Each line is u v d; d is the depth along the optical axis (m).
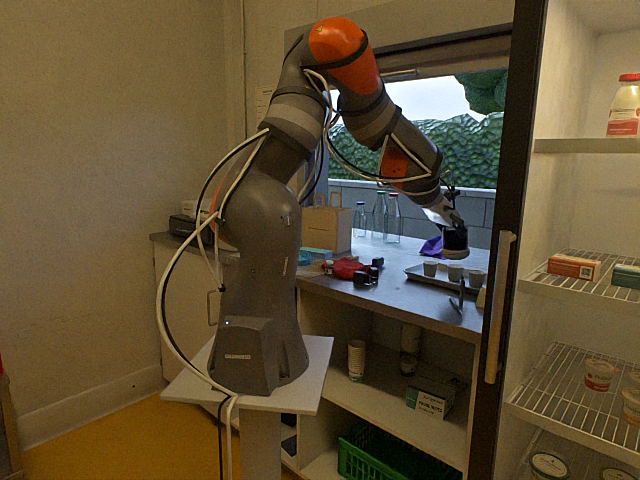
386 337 1.881
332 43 0.868
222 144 2.518
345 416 1.862
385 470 1.485
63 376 2.029
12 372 1.865
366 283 1.391
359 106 0.975
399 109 1.040
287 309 0.901
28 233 1.832
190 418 2.173
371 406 1.444
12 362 1.859
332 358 1.721
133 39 2.044
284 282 0.868
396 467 1.677
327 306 1.643
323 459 1.732
